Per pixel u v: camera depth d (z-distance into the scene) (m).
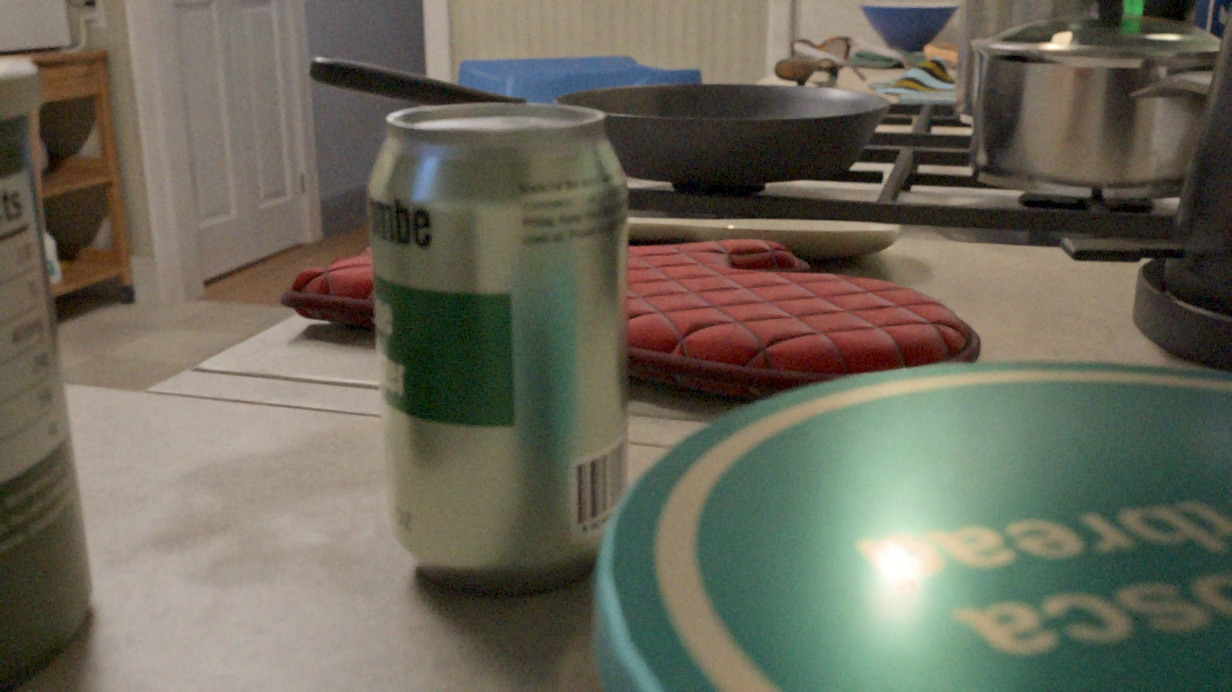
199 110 4.180
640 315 0.480
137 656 0.294
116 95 3.883
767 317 0.475
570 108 0.327
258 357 0.518
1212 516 0.193
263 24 4.507
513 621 0.309
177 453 0.416
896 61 1.905
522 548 0.309
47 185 3.725
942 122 1.252
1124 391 0.249
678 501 0.198
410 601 0.319
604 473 0.317
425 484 0.309
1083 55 0.787
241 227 4.468
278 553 0.345
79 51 3.717
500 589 0.318
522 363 0.295
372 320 0.542
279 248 4.726
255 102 4.498
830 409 0.239
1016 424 0.231
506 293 0.289
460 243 0.286
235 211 4.426
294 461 0.409
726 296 0.505
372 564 0.339
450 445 0.302
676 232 0.690
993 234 0.876
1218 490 0.202
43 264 0.285
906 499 0.199
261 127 4.549
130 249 4.037
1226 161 0.501
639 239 0.708
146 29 3.768
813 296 0.504
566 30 3.411
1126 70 0.785
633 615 0.164
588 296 0.299
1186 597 0.168
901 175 0.916
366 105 5.296
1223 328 0.491
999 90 0.842
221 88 4.295
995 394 0.247
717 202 0.836
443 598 0.320
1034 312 0.581
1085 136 0.804
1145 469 0.211
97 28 3.832
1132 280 0.640
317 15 4.850
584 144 0.296
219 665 0.290
